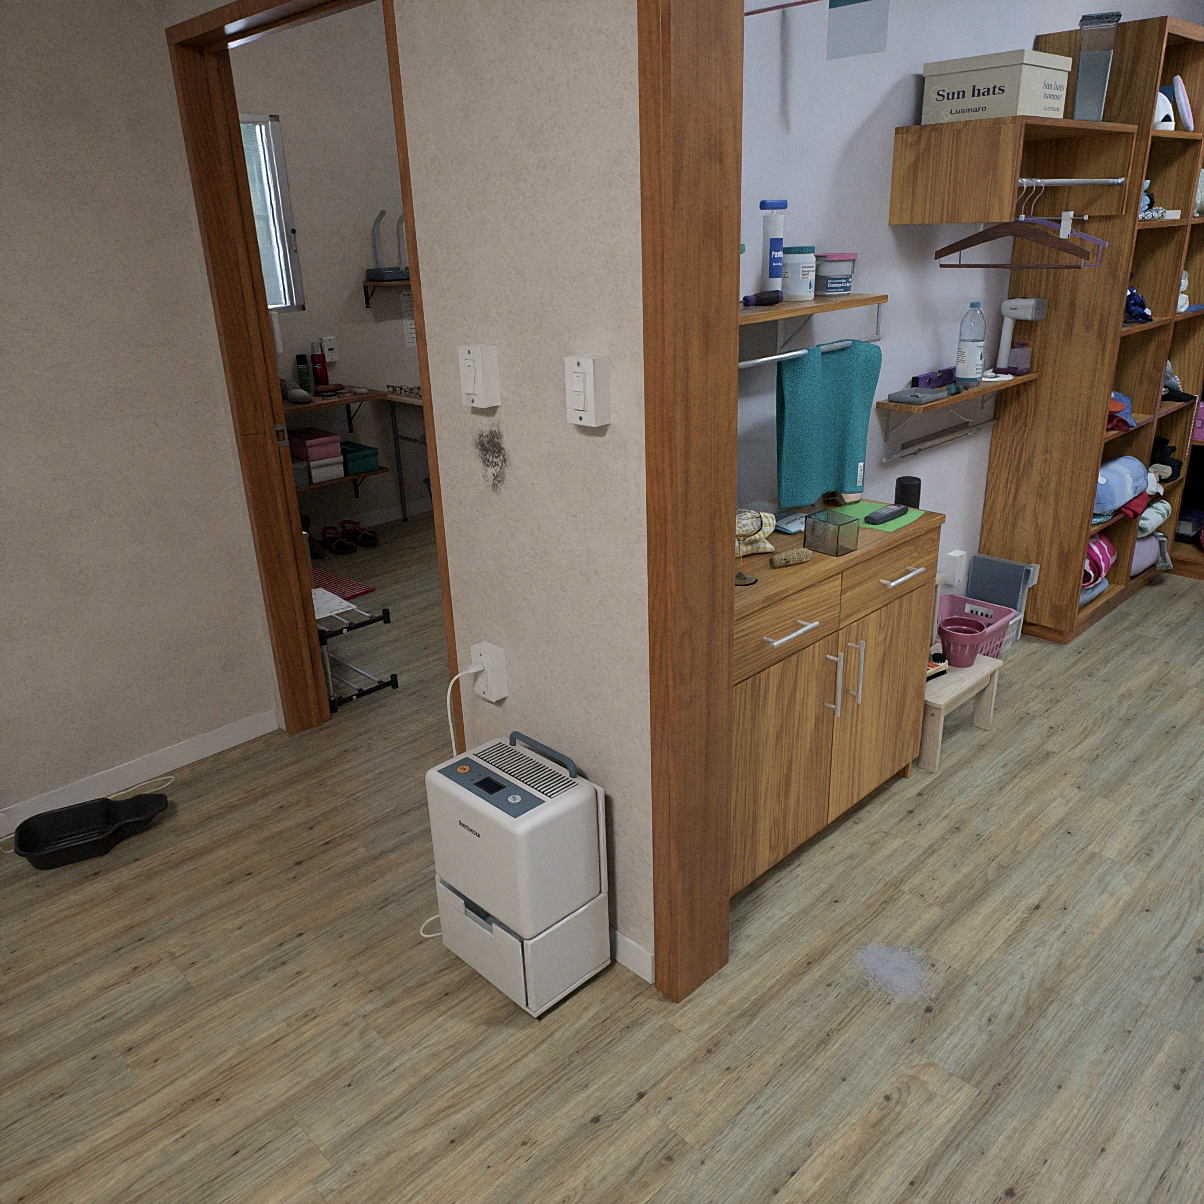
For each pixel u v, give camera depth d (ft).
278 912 8.018
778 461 8.065
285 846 8.873
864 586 7.892
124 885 8.423
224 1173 5.812
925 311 10.354
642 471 5.755
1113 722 10.447
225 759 10.375
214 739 10.451
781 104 7.968
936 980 7.058
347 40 15.794
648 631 6.053
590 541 6.268
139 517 9.378
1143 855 8.316
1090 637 12.496
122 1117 6.206
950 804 9.125
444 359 6.845
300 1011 6.994
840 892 8.005
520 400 6.375
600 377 5.678
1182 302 12.220
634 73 4.996
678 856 6.483
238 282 9.226
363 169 16.510
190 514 9.717
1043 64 8.684
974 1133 5.885
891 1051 6.479
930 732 9.535
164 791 9.822
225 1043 6.743
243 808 9.482
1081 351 11.156
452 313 6.633
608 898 7.257
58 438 8.721
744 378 8.485
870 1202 5.500
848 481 8.384
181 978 7.346
